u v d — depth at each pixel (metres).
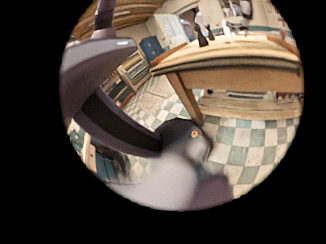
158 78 2.648
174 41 2.089
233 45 0.172
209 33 0.320
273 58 0.060
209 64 0.187
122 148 0.199
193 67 0.211
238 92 0.545
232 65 0.142
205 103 0.747
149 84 2.590
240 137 0.446
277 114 0.208
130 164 0.490
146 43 2.534
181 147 0.446
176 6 1.564
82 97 0.073
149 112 1.317
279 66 0.054
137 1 0.808
